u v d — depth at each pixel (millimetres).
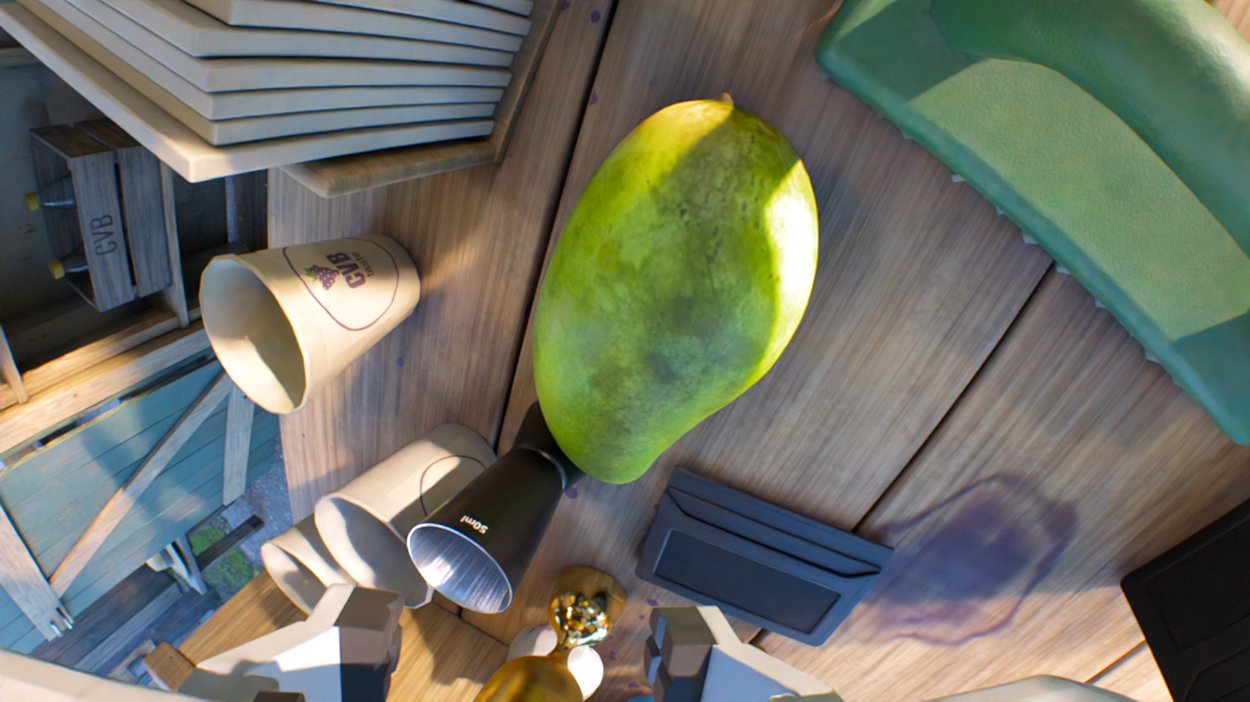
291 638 75
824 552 209
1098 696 65
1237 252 90
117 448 1130
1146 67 54
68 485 1019
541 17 158
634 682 309
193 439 1441
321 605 87
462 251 214
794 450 201
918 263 157
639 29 156
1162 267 98
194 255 1470
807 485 205
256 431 1791
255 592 303
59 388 926
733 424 205
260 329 199
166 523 1566
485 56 152
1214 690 114
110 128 949
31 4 94
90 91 88
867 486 196
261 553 252
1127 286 103
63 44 93
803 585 220
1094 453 159
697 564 235
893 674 235
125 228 1127
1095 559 174
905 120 109
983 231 146
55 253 993
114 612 3430
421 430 271
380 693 85
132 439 1169
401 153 144
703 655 96
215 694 58
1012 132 101
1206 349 100
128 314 1258
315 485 340
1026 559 184
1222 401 103
